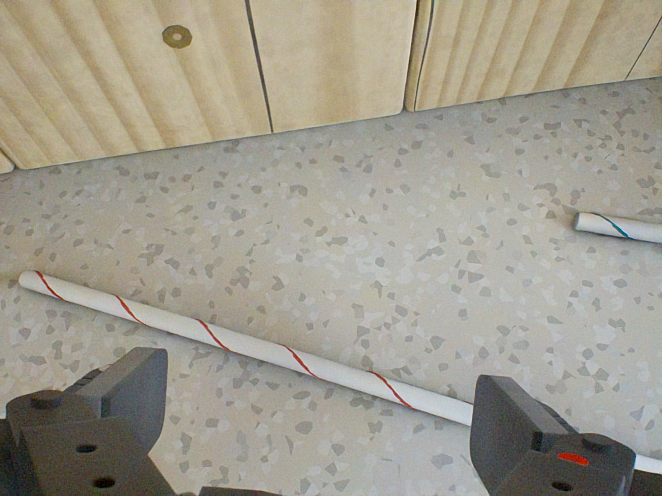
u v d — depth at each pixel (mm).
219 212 194
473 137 203
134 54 164
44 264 188
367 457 159
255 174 200
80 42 157
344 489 156
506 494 65
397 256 184
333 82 186
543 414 110
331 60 178
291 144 205
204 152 205
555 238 185
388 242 187
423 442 160
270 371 170
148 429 127
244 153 204
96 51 161
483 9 169
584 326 172
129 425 114
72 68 165
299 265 184
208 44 165
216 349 174
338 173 199
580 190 192
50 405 92
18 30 150
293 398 167
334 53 175
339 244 187
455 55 184
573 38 185
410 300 178
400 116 208
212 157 204
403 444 160
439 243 186
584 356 168
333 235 189
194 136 200
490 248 184
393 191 195
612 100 207
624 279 178
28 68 162
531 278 179
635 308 174
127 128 191
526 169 196
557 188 193
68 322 179
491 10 170
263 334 175
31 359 175
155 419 132
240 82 180
